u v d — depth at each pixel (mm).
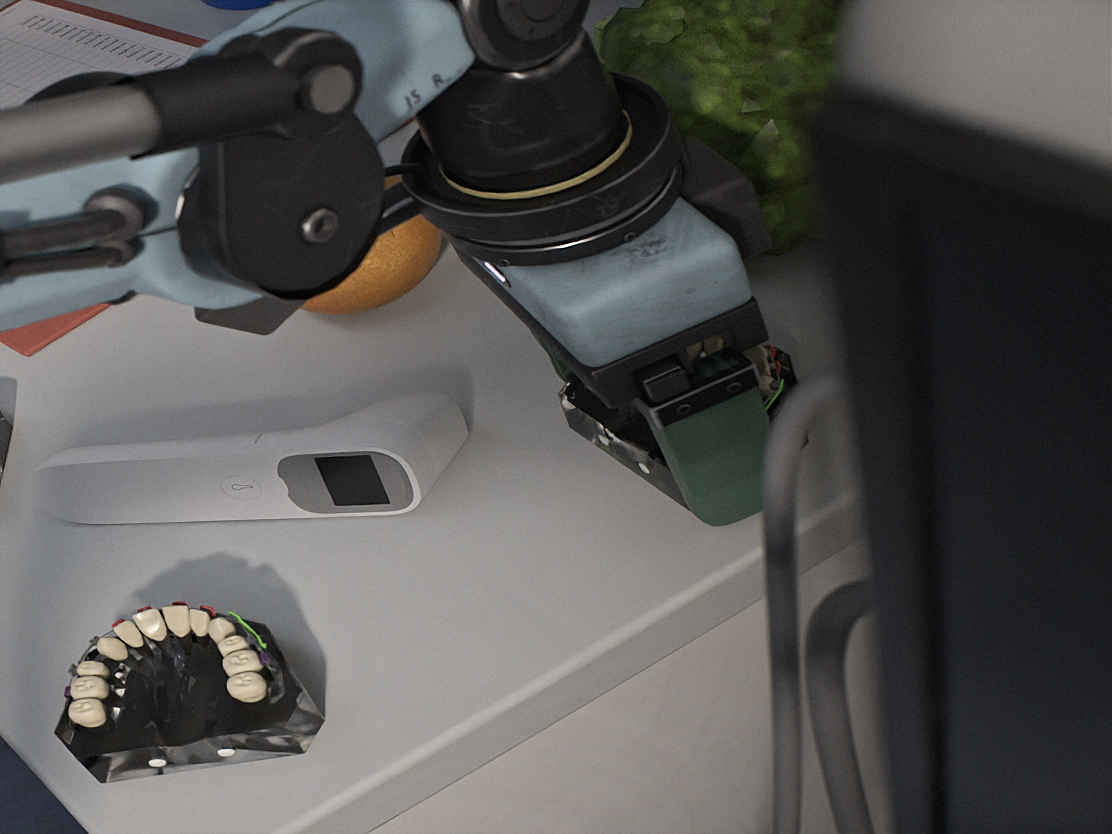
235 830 516
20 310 344
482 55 392
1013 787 148
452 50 384
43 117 282
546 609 537
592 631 525
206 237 342
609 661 526
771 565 277
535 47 399
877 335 109
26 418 693
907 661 143
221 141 326
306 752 528
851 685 638
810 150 99
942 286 102
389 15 376
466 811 568
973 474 115
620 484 564
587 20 770
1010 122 92
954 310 103
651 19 562
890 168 96
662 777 616
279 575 585
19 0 969
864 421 119
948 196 93
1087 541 110
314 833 516
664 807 634
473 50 390
